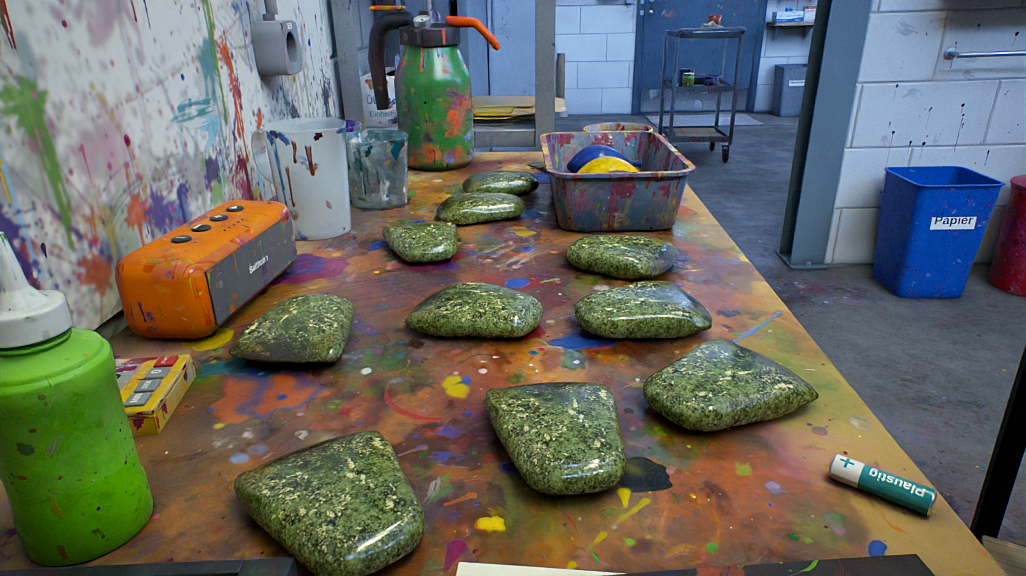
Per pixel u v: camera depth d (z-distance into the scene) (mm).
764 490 386
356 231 829
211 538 360
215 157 774
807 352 531
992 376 2124
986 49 2619
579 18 6506
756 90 6708
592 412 415
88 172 560
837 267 2967
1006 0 2553
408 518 339
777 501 377
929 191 2470
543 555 343
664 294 578
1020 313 2522
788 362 517
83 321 553
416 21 1030
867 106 2711
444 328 553
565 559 341
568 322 587
